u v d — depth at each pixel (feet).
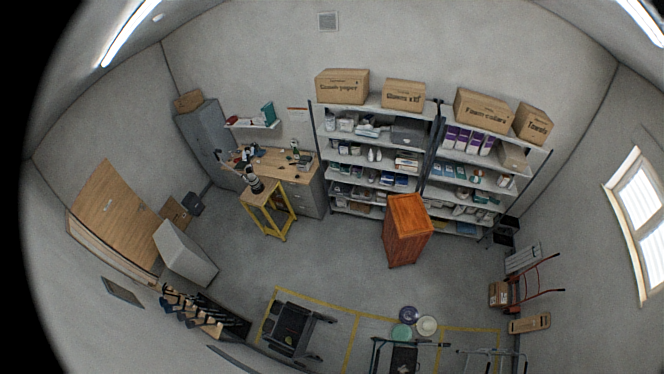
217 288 7.656
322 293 7.986
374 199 9.070
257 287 7.938
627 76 1.725
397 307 7.652
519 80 4.417
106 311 1.259
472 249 9.234
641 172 2.127
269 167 8.485
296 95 6.898
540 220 7.163
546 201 6.912
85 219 2.813
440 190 7.976
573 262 4.566
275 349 4.648
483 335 6.605
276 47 5.376
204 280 7.301
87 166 2.876
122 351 0.899
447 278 8.377
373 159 7.440
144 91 5.078
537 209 7.531
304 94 6.813
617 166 2.962
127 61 3.299
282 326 5.702
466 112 4.831
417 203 7.074
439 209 8.755
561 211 5.801
